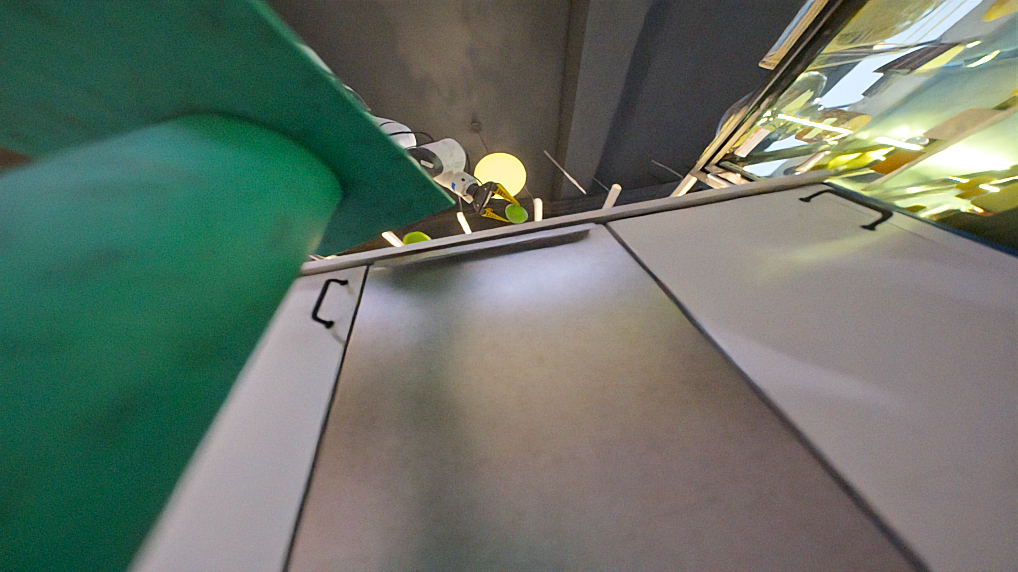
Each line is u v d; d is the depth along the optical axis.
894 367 0.259
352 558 0.213
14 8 0.141
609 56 1.495
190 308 0.118
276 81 0.193
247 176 0.177
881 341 0.278
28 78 0.169
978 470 0.202
